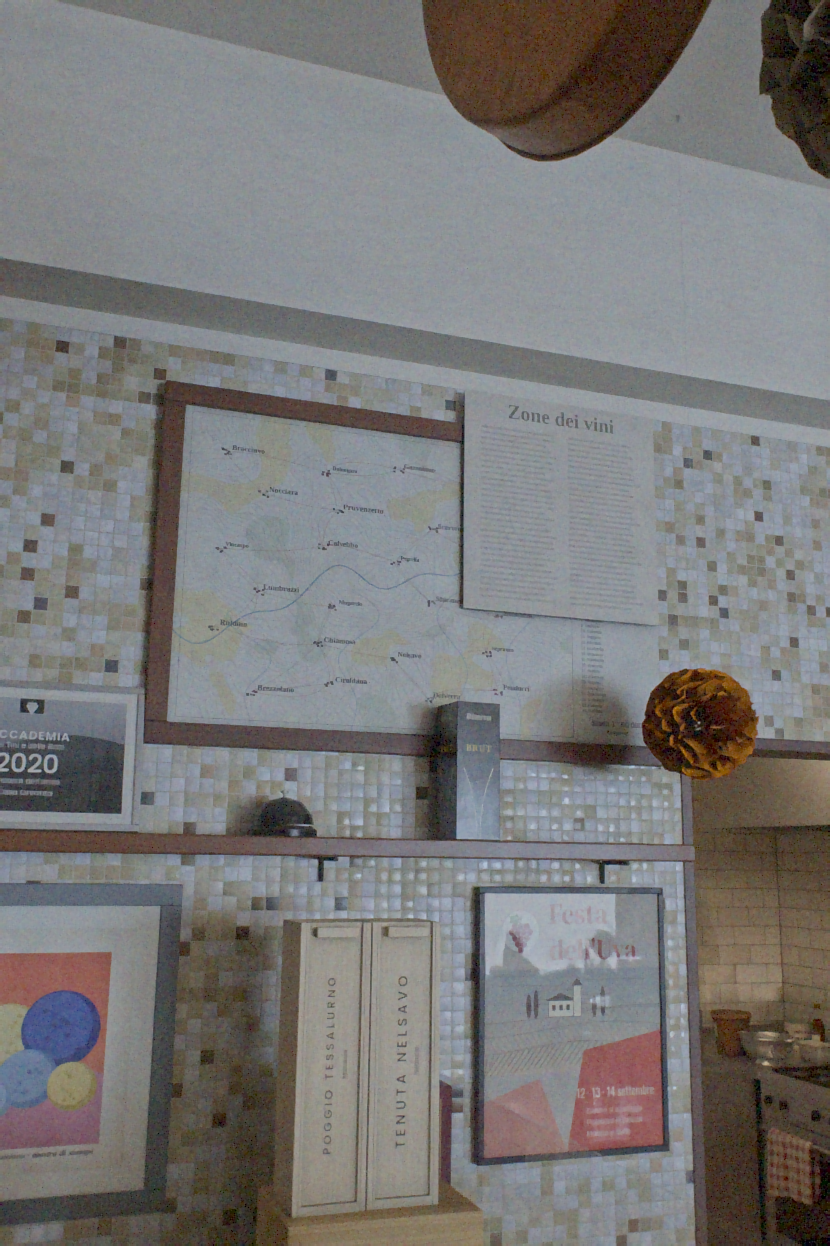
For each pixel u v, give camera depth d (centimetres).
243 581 201.3
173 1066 183.7
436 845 192.1
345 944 158.0
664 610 230.6
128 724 189.2
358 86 213.7
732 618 235.7
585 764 218.2
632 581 226.2
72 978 179.3
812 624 242.2
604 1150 202.7
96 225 191.5
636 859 204.0
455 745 197.7
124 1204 175.4
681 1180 208.6
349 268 205.8
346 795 201.5
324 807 199.8
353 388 217.1
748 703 195.5
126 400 201.9
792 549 244.2
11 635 188.0
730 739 194.4
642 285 226.8
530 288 217.9
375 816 202.6
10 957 176.9
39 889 179.7
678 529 235.4
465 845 193.8
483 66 74.5
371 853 188.1
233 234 199.5
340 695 203.2
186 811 191.9
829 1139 475.8
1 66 191.3
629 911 213.4
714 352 229.6
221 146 202.0
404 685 207.6
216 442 204.5
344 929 157.0
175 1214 179.6
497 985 202.2
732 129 228.5
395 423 215.8
